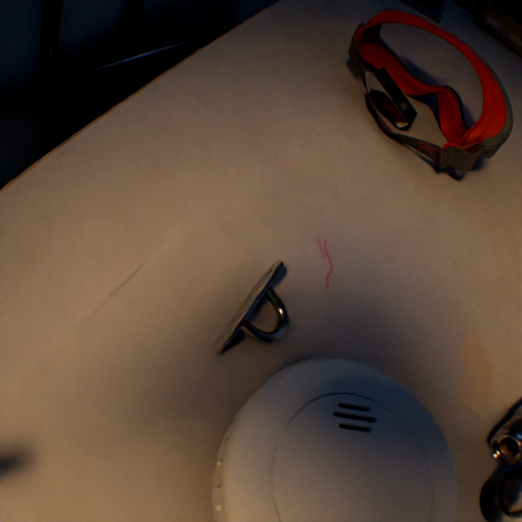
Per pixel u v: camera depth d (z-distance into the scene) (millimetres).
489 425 233
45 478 155
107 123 266
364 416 173
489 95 321
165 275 221
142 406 183
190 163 269
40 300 193
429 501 159
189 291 220
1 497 144
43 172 231
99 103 724
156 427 180
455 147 322
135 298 209
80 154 246
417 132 377
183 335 206
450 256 300
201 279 226
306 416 164
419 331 254
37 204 219
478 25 659
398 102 356
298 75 366
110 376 185
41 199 222
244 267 239
